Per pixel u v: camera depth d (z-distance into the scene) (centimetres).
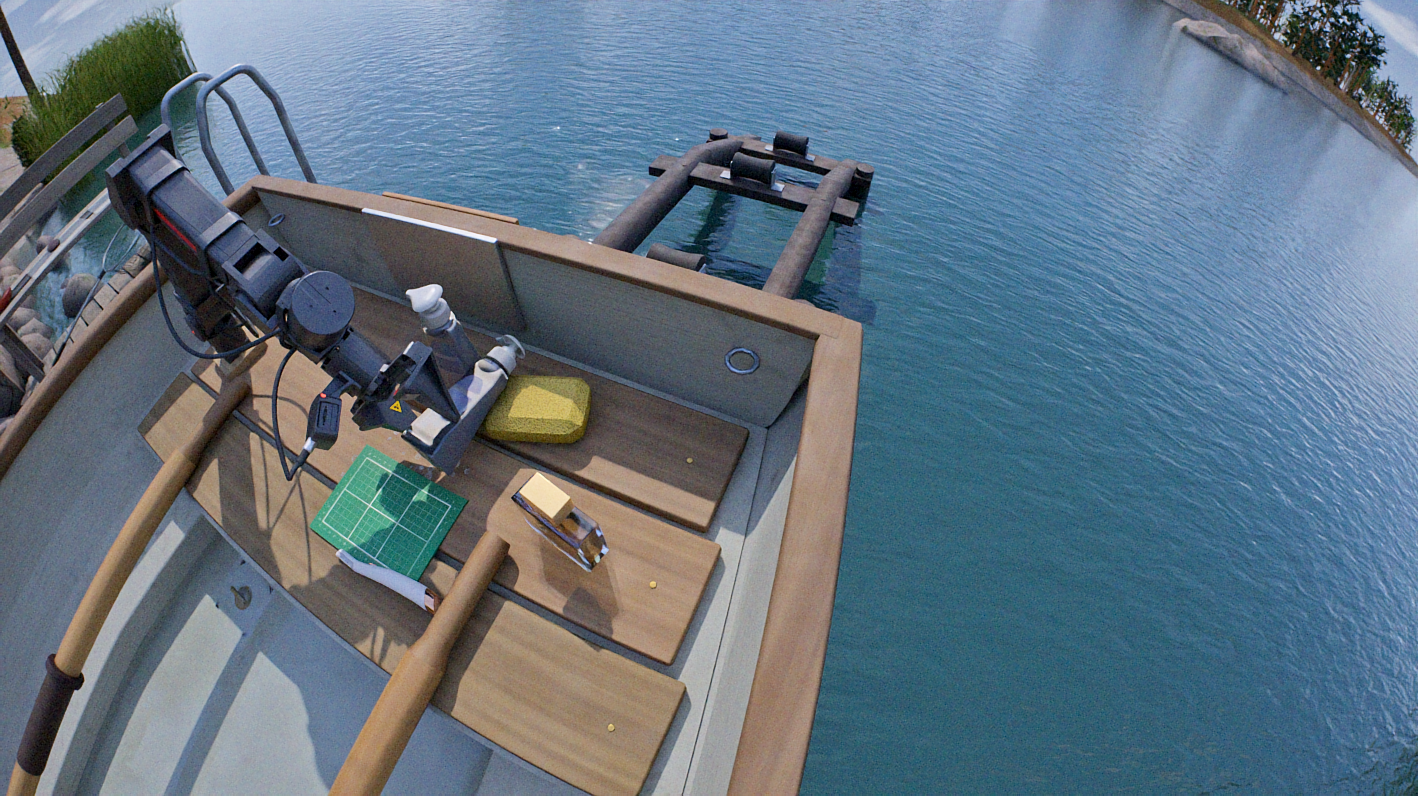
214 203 37.3
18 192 98.4
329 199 64.6
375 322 72.9
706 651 50.9
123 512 59.2
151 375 63.4
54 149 110.2
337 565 51.1
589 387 62.8
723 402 65.9
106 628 48.2
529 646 48.2
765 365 57.3
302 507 54.8
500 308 67.2
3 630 34.4
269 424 61.4
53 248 120.2
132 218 35.1
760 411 64.3
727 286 53.4
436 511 55.7
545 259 56.8
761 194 201.4
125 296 54.8
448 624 45.5
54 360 135.7
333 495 55.8
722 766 38.8
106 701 44.0
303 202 67.9
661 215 196.7
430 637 44.4
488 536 51.0
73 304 204.0
